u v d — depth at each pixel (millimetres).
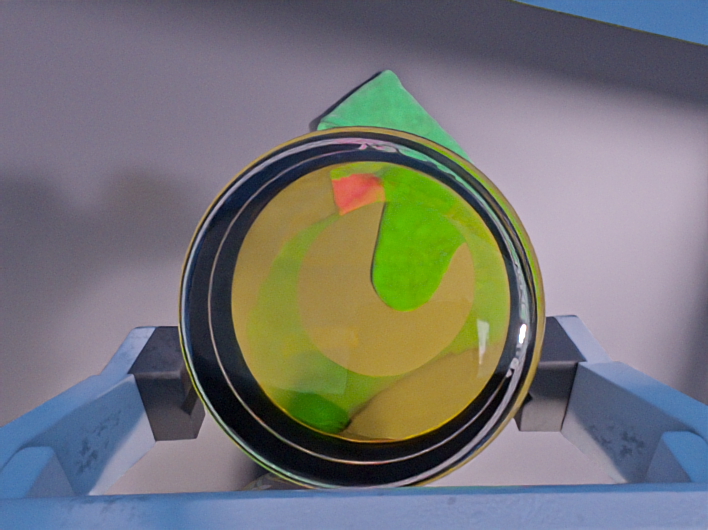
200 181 410
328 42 399
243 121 405
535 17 403
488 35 403
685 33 399
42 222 410
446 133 397
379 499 52
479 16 401
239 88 401
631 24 401
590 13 396
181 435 93
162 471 446
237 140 407
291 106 405
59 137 400
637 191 428
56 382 430
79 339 425
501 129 415
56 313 421
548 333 92
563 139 418
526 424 92
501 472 461
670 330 448
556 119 416
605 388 80
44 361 427
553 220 428
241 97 402
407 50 402
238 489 452
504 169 420
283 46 398
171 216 413
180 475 447
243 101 402
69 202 408
